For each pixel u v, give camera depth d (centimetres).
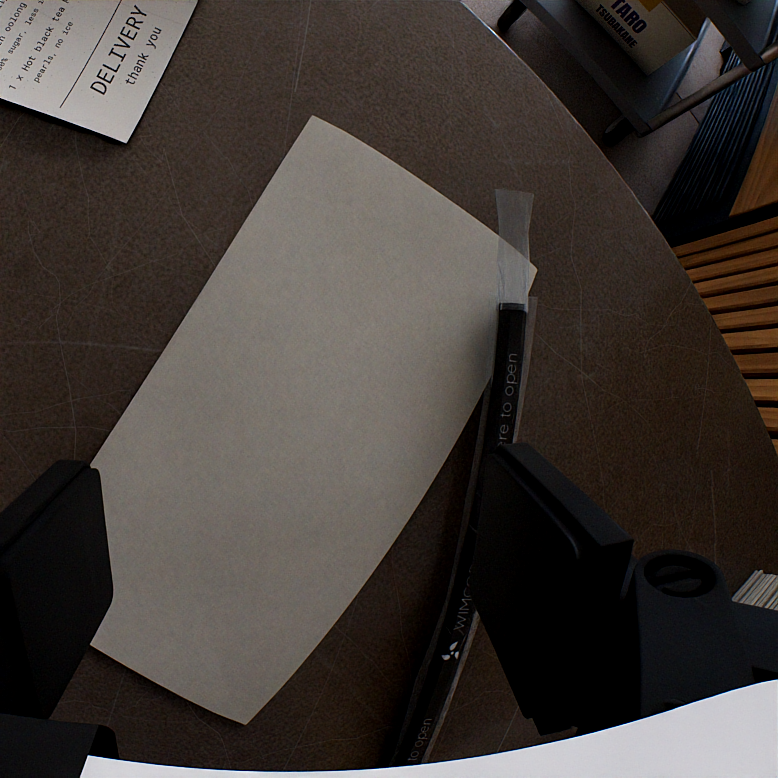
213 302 14.9
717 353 13.3
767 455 12.5
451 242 14.6
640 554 12.8
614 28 86.7
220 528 14.2
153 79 15.9
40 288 15.6
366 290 14.6
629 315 13.9
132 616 14.1
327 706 13.4
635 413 13.5
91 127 15.7
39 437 15.1
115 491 14.6
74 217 15.7
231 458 14.4
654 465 13.2
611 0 82.0
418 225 14.7
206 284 15.0
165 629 14.0
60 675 7.3
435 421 14.0
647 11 75.6
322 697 13.4
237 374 14.6
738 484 12.5
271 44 15.9
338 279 14.7
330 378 14.4
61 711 14.0
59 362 15.3
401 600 13.6
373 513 13.9
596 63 86.8
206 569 14.1
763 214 51.5
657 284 13.9
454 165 15.0
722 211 62.5
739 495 12.5
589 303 14.1
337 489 14.1
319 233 14.9
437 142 15.1
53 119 16.1
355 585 13.7
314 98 15.6
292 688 13.6
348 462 14.1
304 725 13.4
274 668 13.6
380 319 14.5
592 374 13.9
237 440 14.5
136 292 15.3
